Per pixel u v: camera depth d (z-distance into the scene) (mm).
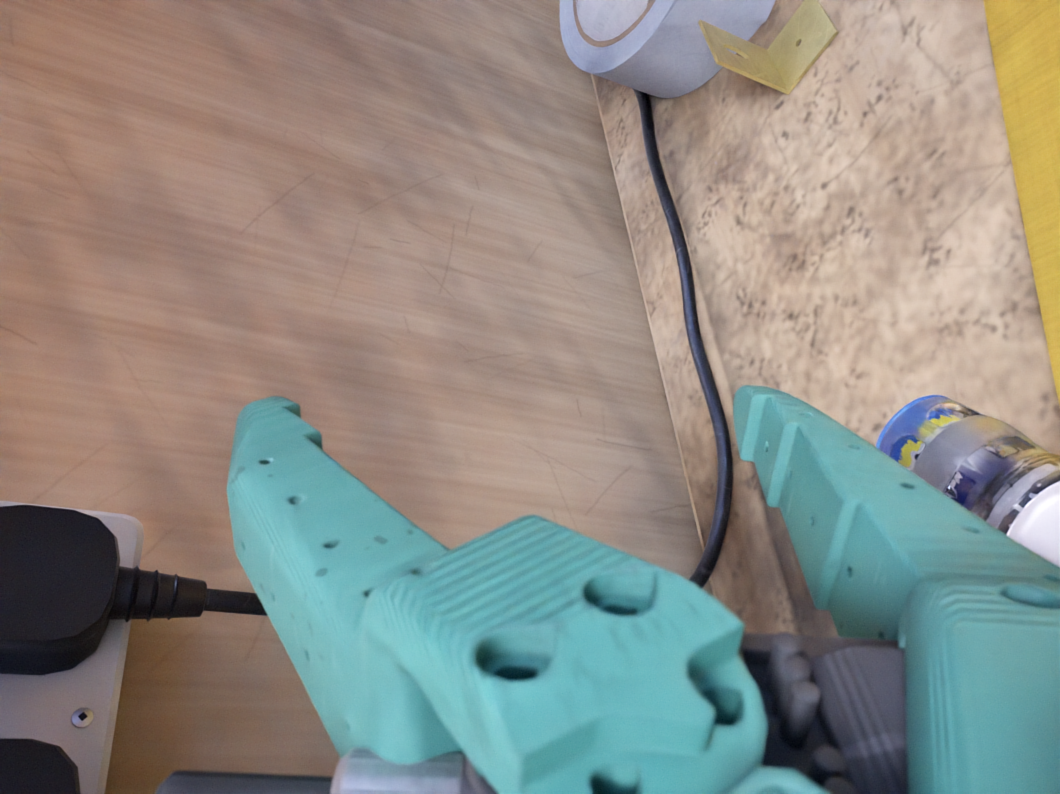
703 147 410
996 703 56
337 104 458
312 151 429
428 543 89
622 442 419
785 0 375
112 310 330
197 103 410
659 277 423
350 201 422
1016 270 255
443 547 89
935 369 274
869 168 314
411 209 440
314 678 88
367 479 341
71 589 212
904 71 308
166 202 370
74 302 324
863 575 100
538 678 56
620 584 67
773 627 315
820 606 110
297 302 373
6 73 368
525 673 61
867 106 321
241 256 373
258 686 280
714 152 402
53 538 217
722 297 377
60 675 223
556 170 519
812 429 118
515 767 51
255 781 74
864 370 299
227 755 265
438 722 73
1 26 381
